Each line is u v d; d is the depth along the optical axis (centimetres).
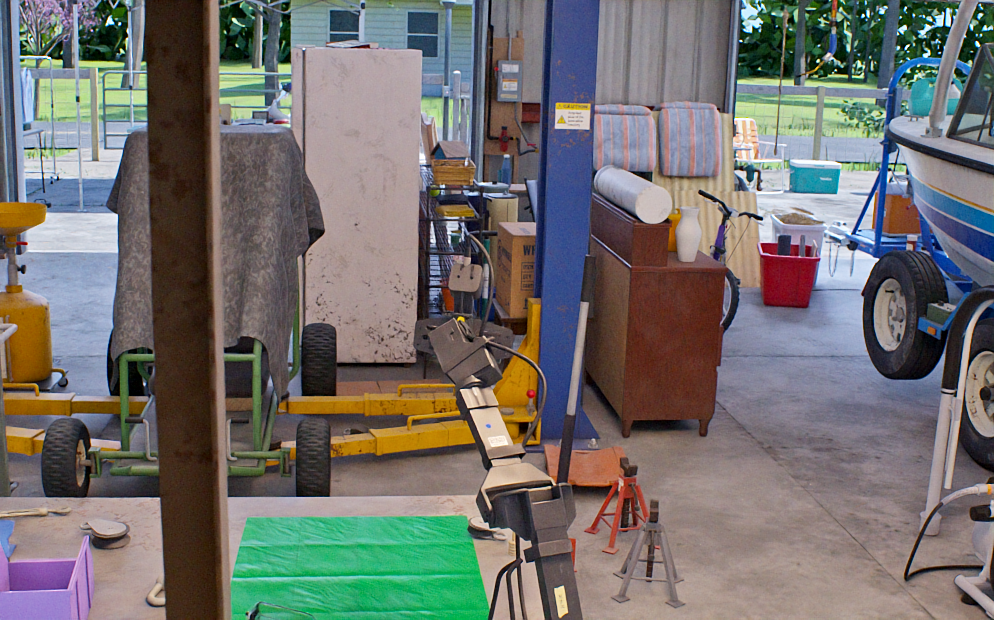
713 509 441.6
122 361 423.2
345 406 525.9
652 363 513.1
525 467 145.1
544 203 509.5
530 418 497.7
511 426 499.8
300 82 582.3
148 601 181.7
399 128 592.6
